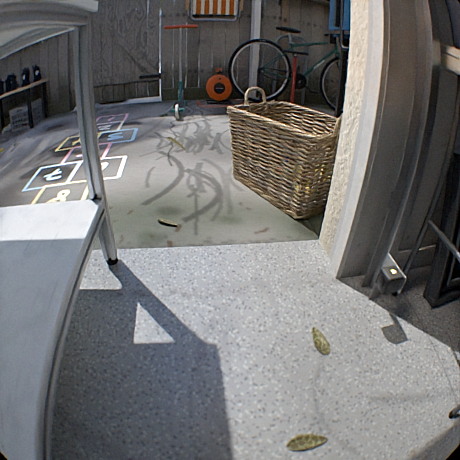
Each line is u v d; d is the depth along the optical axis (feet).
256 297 2.624
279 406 1.744
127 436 1.475
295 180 3.479
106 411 1.609
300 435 1.520
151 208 3.834
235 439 1.535
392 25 1.519
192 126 7.130
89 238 2.093
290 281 2.800
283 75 9.979
